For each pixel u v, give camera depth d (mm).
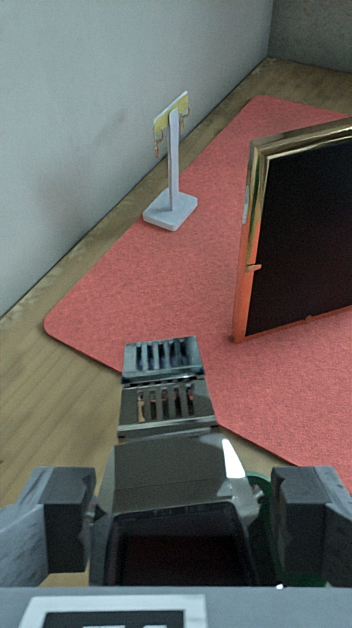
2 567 92
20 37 322
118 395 359
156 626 61
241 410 341
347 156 261
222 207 485
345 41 640
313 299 363
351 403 341
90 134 425
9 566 94
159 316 399
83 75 388
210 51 556
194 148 562
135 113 472
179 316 398
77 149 417
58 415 350
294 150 245
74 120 400
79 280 435
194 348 129
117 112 446
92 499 118
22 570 97
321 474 110
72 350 387
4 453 334
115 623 61
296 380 355
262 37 669
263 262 308
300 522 101
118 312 404
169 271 431
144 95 474
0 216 369
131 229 470
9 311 416
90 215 473
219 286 417
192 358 127
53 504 101
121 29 407
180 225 470
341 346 372
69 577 284
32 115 358
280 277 327
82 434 340
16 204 379
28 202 390
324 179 268
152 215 469
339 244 320
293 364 364
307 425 332
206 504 96
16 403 358
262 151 239
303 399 345
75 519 102
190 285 419
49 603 65
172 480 99
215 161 536
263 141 242
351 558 95
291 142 241
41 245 426
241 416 339
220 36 562
